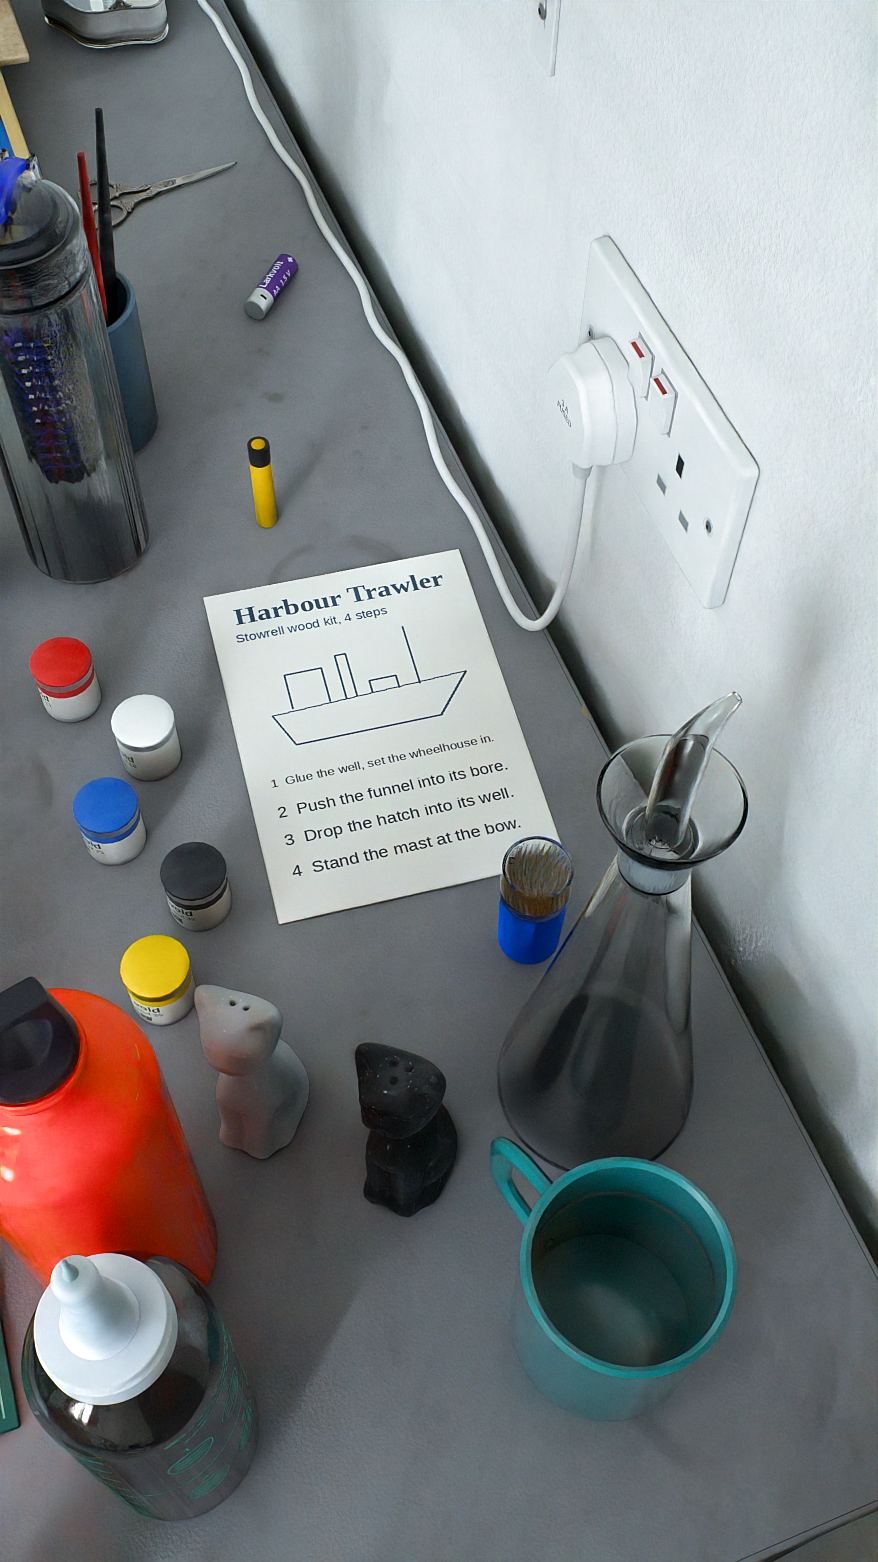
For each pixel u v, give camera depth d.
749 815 0.716
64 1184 0.497
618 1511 0.631
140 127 1.091
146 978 0.711
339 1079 0.724
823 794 0.635
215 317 0.993
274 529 0.900
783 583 0.613
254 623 0.863
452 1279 0.677
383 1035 0.736
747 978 0.781
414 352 1.024
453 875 0.781
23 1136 0.494
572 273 0.725
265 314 0.987
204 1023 0.632
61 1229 0.524
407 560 0.888
